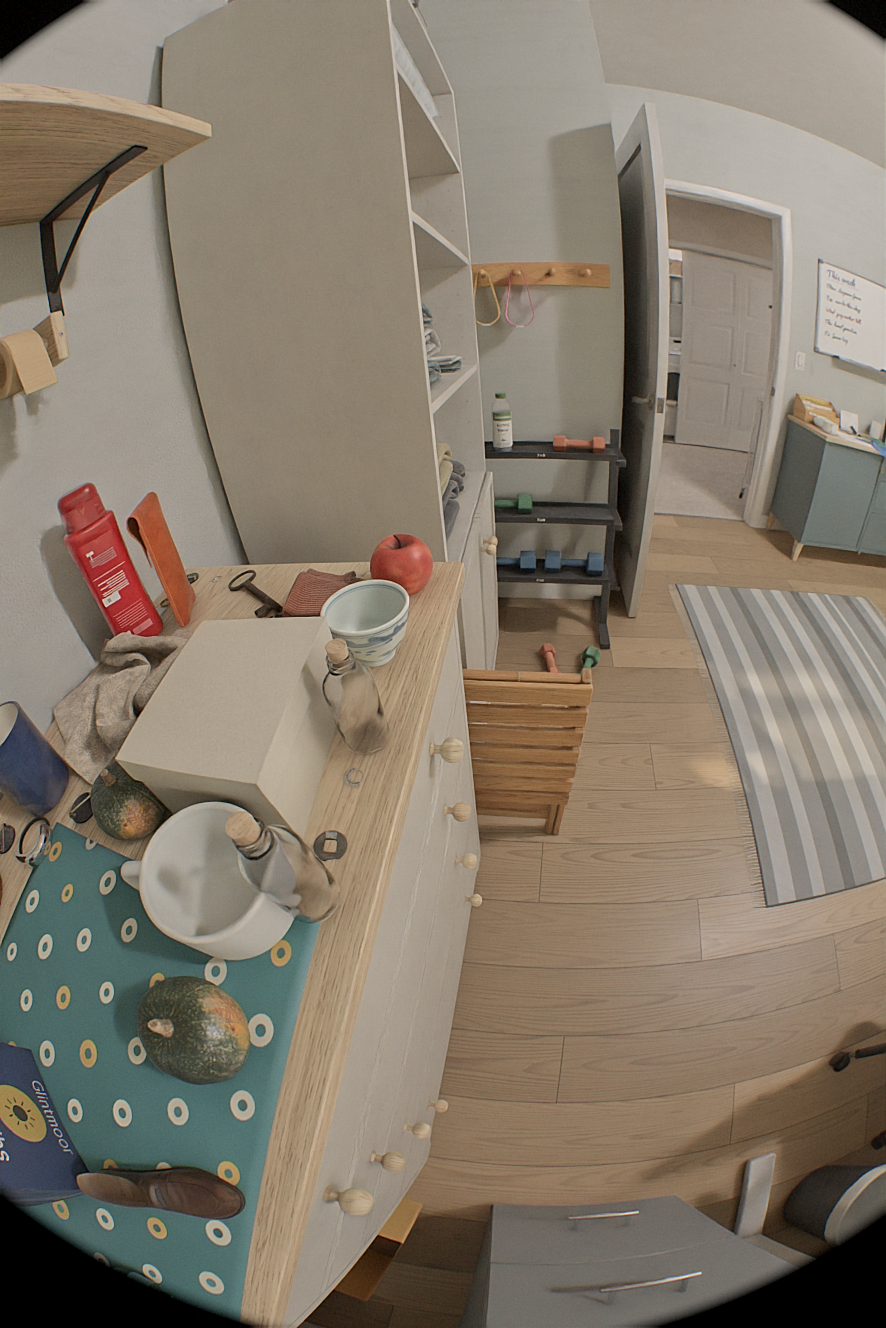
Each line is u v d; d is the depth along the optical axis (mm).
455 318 1020
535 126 790
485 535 1238
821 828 964
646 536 1587
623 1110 517
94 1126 78
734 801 1123
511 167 917
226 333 535
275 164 351
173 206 379
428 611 486
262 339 541
